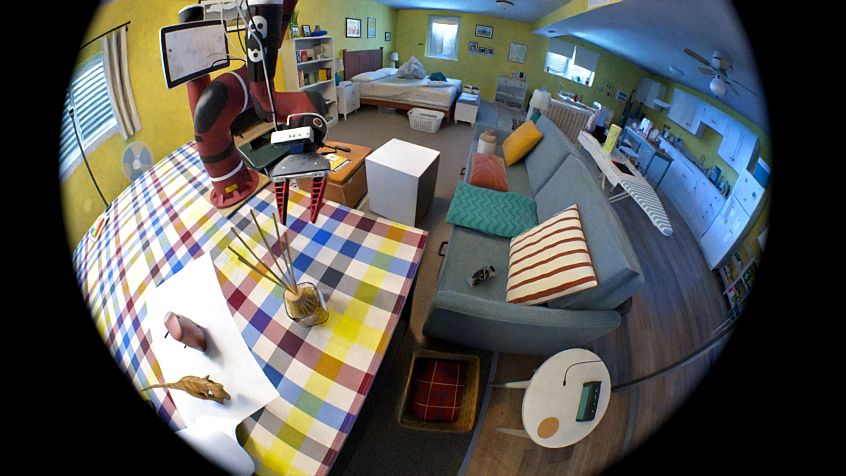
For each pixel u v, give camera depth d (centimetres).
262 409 11.6
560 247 65.7
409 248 46.8
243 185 53.5
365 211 177.8
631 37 166.9
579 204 80.7
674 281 83.1
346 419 15.1
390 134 313.2
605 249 53.4
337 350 25.8
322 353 24.7
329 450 9.0
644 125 204.2
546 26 279.9
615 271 44.7
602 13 115.9
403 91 346.6
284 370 19.9
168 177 53.7
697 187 130.6
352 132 312.5
